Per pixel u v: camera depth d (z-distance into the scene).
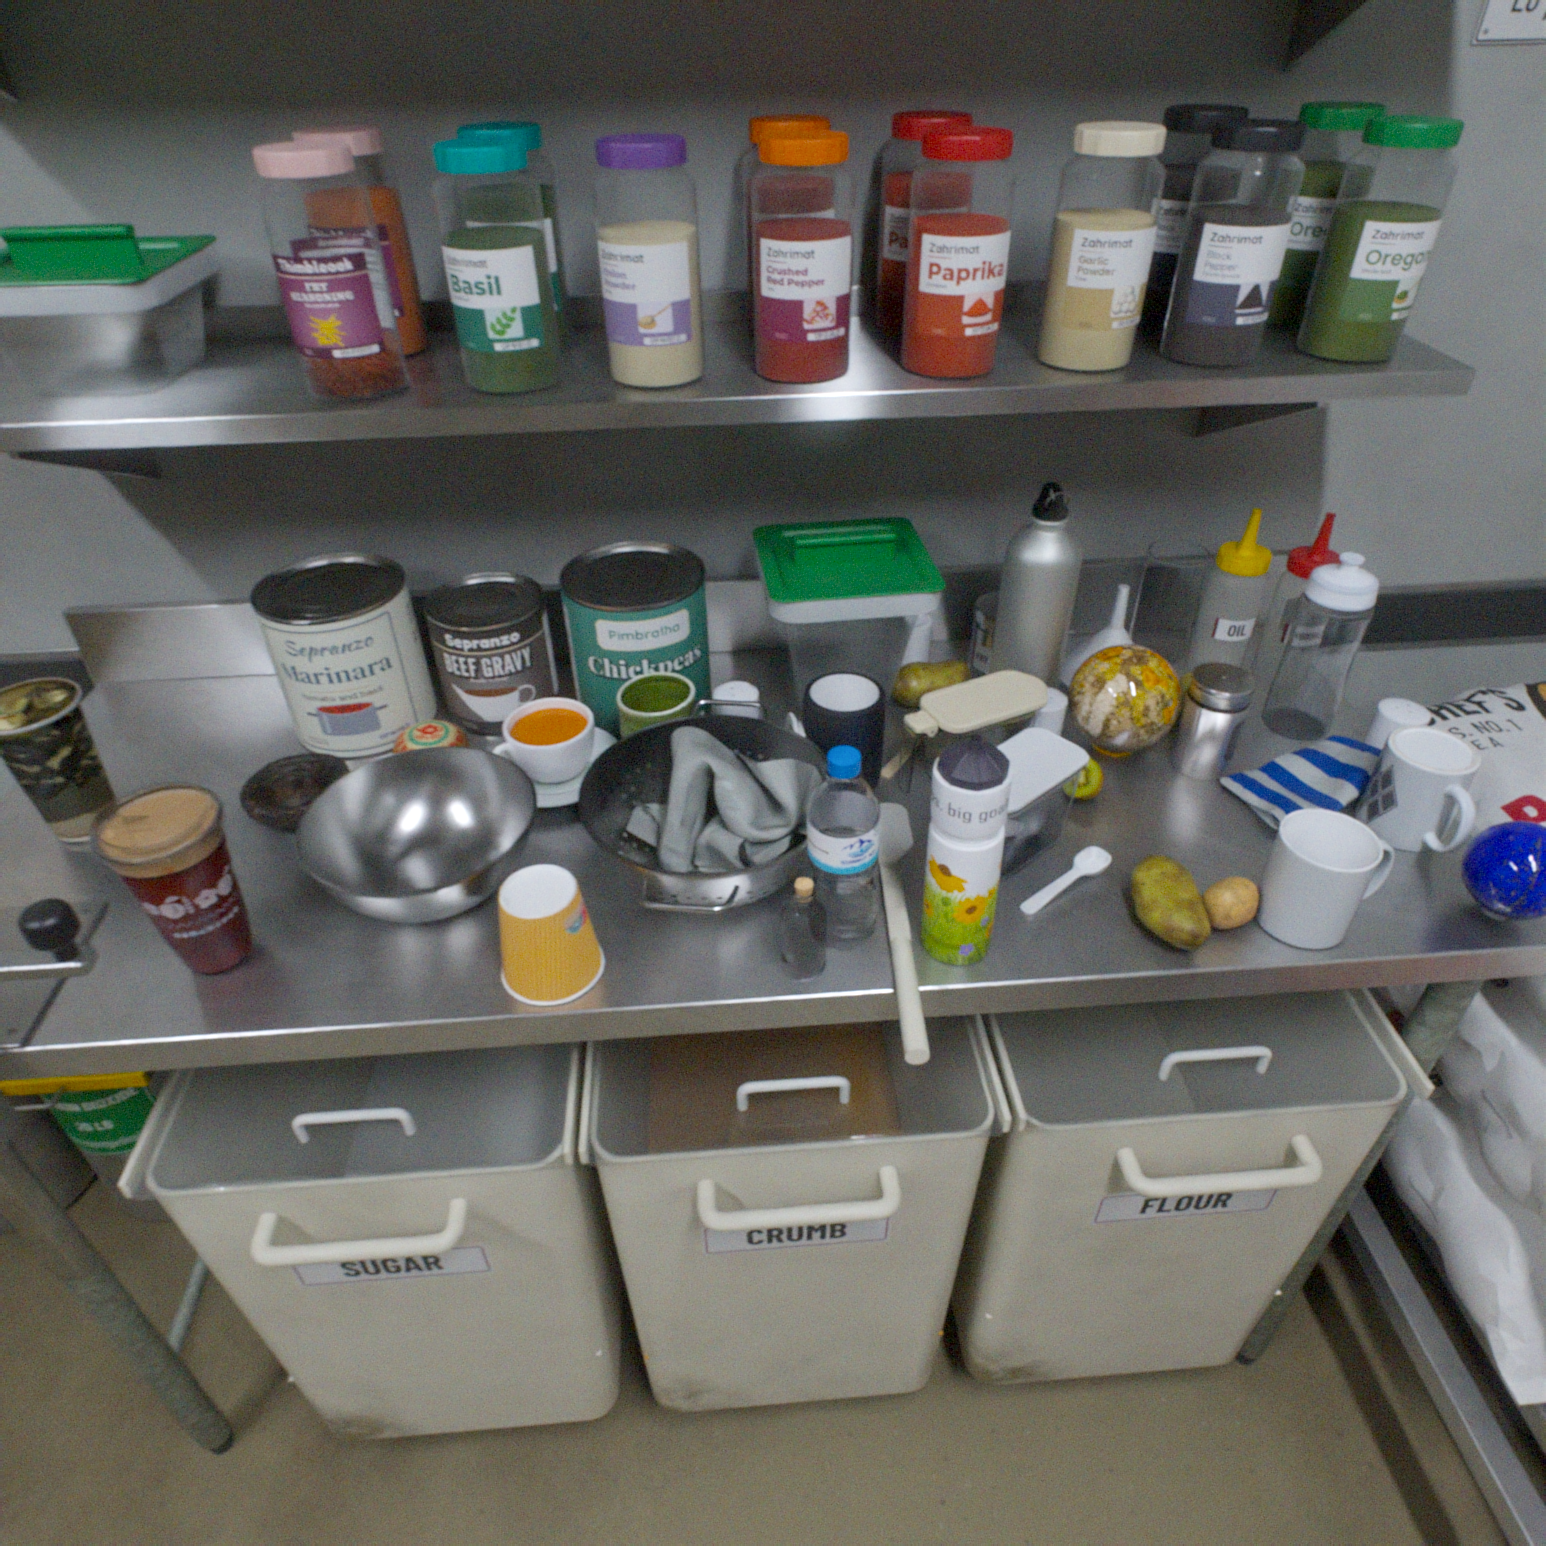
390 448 1.186
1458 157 1.087
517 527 1.254
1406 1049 1.064
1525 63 1.040
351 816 1.031
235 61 0.962
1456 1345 1.526
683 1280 1.154
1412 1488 1.384
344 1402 1.280
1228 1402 1.470
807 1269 1.159
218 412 0.908
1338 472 1.290
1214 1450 1.422
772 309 0.911
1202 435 1.228
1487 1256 1.192
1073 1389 1.486
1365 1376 1.494
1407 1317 1.267
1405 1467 1.404
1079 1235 1.158
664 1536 1.353
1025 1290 1.231
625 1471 1.412
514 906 0.866
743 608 1.318
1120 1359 1.374
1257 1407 1.464
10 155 0.992
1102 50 1.007
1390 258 0.916
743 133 1.026
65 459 1.005
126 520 1.213
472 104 0.995
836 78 1.004
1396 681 1.491
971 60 1.004
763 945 0.947
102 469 1.067
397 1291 1.121
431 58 0.971
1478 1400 1.192
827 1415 1.463
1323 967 0.926
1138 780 1.131
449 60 0.973
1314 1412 1.458
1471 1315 1.219
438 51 0.969
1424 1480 1.391
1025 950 0.938
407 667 1.162
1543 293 1.177
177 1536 1.360
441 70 0.977
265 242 1.052
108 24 0.939
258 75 0.969
